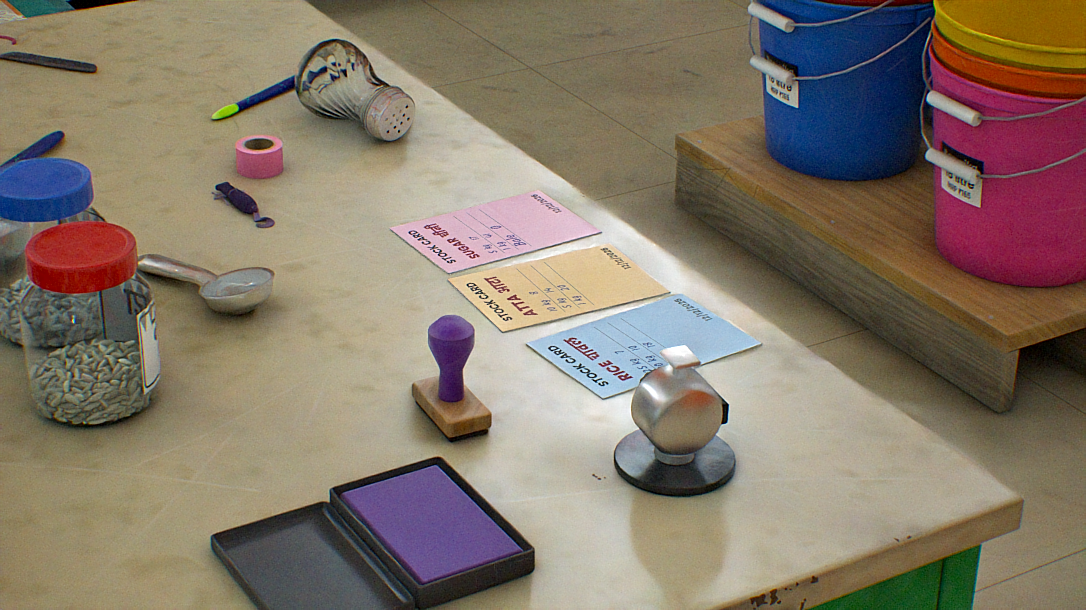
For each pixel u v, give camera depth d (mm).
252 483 1151
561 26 4234
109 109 1646
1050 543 2554
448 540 1079
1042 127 2757
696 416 1146
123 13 1853
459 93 3886
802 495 1150
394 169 1549
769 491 1153
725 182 3303
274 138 1545
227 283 1350
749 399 1246
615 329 1322
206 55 1760
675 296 1365
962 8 2962
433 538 1080
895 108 3167
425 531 1086
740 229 3297
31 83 1694
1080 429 2805
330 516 1116
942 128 2883
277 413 1221
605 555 1093
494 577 1062
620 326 1326
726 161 3293
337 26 1832
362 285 1374
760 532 1116
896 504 1144
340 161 1561
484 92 3893
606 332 1318
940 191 2943
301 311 1339
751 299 3138
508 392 1248
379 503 1110
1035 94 2737
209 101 1665
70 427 1202
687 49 4125
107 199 1490
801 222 3135
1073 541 2559
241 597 1053
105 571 1072
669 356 1142
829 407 1239
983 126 2799
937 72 2852
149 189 1508
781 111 3228
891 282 2973
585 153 3637
